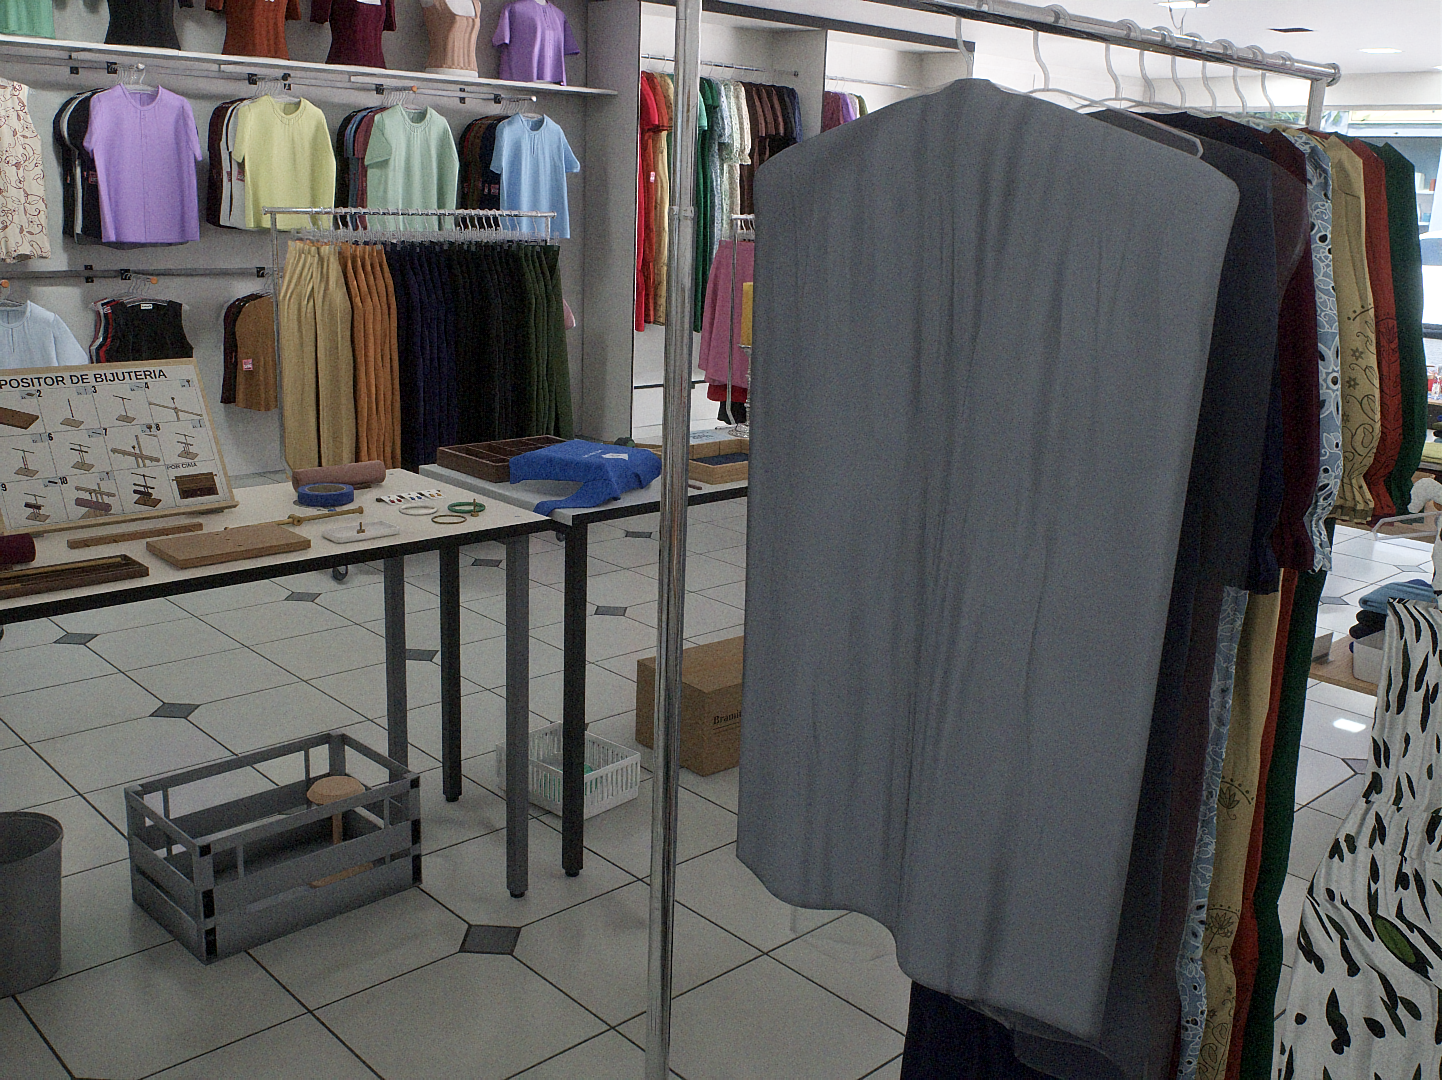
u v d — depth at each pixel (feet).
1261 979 6.867
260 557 8.009
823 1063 8.123
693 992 8.787
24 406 8.420
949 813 5.027
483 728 12.848
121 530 8.477
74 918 9.354
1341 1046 4.568
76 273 20.433
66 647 14.542
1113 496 4.527
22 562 7.652
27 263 20.057
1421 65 32.292
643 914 9.701
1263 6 23.783
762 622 5.808
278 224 21.169
